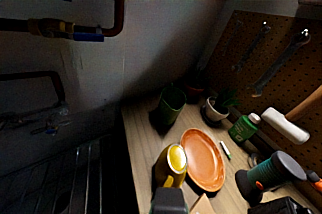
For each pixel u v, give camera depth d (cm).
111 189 51.2
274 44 36.3
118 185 40.3
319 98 26.6
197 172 30.8
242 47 44.7
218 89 55.0
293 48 30.2
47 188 47.3
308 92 30.7
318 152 29.6
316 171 30.0
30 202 43.5
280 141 36.1
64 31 19.5
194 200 26.4
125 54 38.2
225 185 30.3
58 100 29.3
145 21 35.7
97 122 47.2
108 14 27.6
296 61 32.3
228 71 50.2
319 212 29.9
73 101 35.2
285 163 22.9
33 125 32.9
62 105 27.3
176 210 8.3
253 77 41.9
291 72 33.3
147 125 40.2
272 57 36.9
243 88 45.0
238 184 30.5
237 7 47.6
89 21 26.3
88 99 37.8
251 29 41.8
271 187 25.0
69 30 19.7
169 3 36.9
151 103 49.8
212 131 44.4
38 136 35.7
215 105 46.5
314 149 30.2
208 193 28.1
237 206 27.3
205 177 30.2
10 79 22.0
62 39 25.3
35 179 43.4
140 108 46.0
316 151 29.9
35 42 23.2
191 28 49.2
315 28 29.2
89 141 50.4
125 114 42.0
